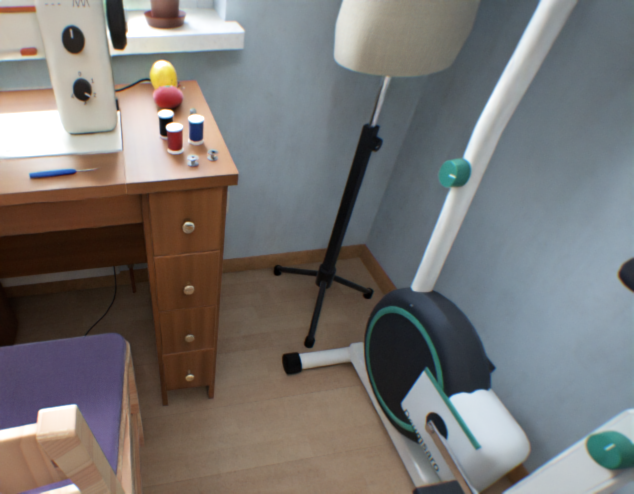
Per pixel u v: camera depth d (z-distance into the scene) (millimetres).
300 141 1315
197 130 740
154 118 841
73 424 262
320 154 1360
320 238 1624
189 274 843
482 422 772
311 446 1142
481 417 777
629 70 740
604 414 845
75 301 1529
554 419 954
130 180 668
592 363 857
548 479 660
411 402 954
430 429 863
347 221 1260
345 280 1465
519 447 738
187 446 1140
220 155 730
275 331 1432
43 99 910
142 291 1568
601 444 550
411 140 1339
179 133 709
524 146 955
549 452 975
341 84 1209
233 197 1419
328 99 1234
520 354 1024
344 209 1227
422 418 920
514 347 1039
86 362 765
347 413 1213
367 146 1079
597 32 784
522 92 662
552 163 895
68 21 642
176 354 1027
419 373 917
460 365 815
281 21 1066
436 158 1237
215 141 769
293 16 1063
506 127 995
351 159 1394
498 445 744
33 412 693
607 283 813
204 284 871
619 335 802
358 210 1557
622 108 757
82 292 1562
